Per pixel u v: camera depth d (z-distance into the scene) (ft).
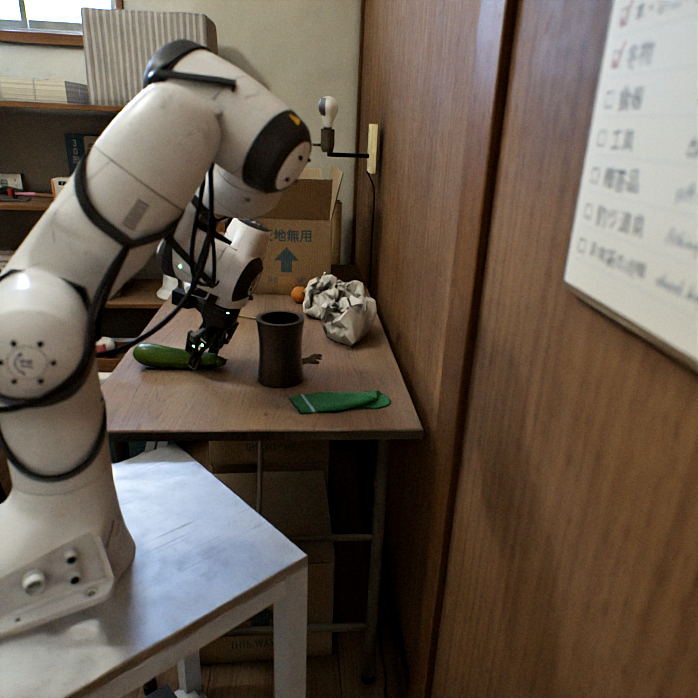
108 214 1.907
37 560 2.161
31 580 2.115
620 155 1.484
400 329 5.001
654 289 1.338
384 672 4.715
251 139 2.147
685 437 1.310
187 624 2.197
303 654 2.774
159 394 3.757
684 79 1.239
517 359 2.320
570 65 1.882
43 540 2.172
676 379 1.343
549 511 2.015
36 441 2.065
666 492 1.376
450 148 3.380
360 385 4.019
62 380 1.834
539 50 2.128
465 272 2.870
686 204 1.229
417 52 4.358
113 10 6.838
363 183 8.006
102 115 8.230
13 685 1.935
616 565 1.590
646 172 1.372
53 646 2.082
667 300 1.290
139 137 1.888
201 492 2.973
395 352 5.251
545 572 2.044
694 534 1.278
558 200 1.963
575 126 1.845
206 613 2.250
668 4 1.295
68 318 1.833
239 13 7.924
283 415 3.562
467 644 2.971
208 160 2.048
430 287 3.869
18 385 1.767
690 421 1.294
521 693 2.254
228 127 2.146
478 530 2.804
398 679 4.674
